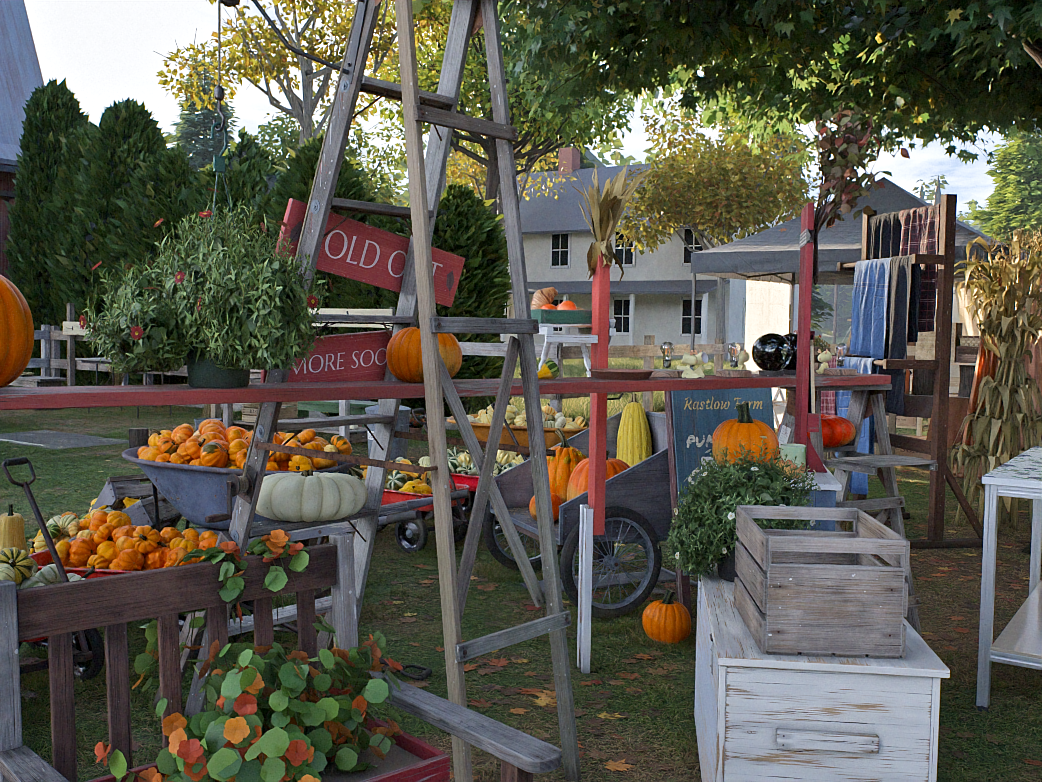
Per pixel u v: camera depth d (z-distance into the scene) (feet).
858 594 7.673
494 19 9.870
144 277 9.317
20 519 16.189
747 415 11.494
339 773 5.940
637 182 12.868
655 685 12.317
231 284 8.309
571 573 14.811
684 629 13.785
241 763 5.271
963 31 14.834
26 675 12.202
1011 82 21.965
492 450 9.433
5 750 5.622
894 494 13.882
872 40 25.381
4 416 43.356
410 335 10.116
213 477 14.203
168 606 6.299
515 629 9.167
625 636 14.255
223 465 14.279
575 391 10.970
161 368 8.919
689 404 15.497
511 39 19.623
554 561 9.738
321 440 15.820
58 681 5.866
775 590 7.705
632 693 12.020
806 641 7.713
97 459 30.972
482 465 9.351
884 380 13.871
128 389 8.611
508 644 9.081
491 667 12.850
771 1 16.302
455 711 6.298
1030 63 21.131
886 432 13.973
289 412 34.524
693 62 21.004
